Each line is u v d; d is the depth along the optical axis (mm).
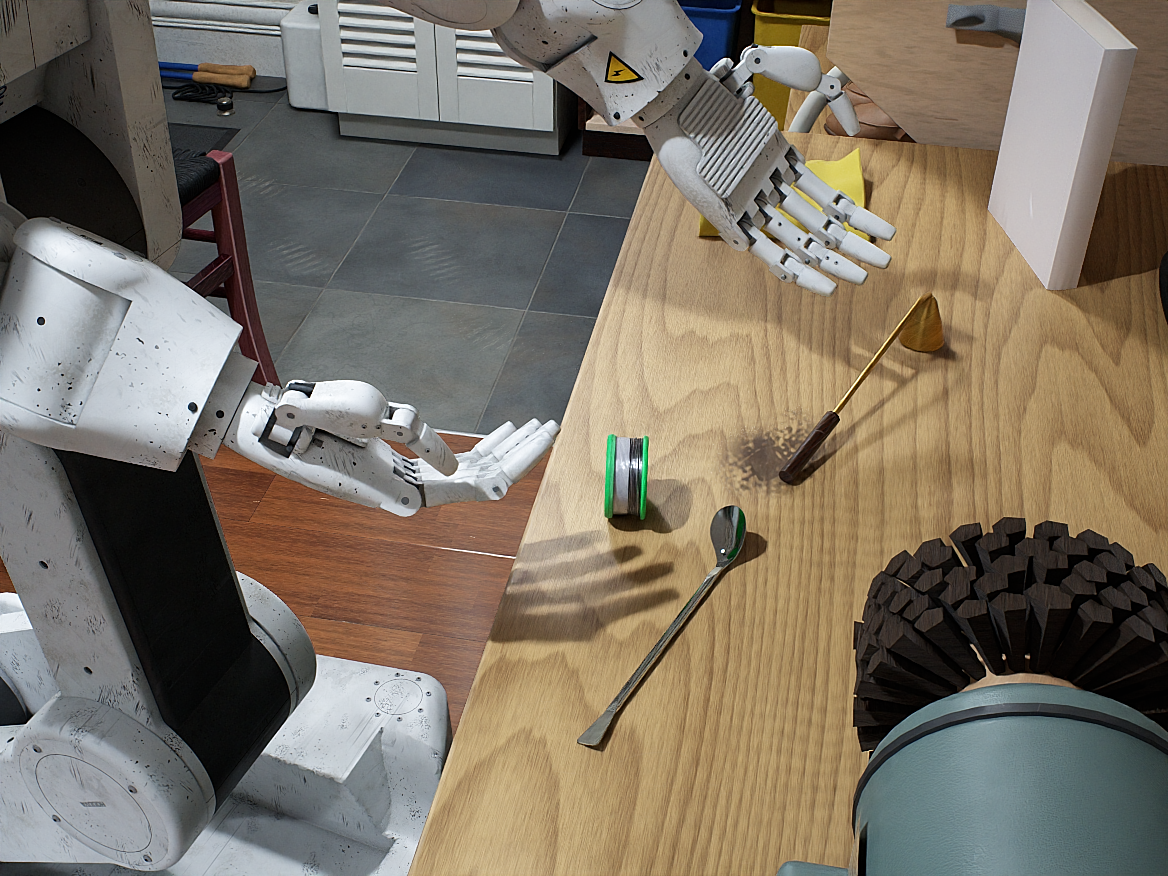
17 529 949
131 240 902
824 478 868
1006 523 541
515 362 2530
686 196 879
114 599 971
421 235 2899
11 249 692
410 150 3216
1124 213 1151
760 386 946
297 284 2737
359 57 3099
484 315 2655
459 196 3039
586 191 3064
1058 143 1018
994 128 1264
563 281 2758
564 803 668
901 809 466
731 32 2976
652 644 752
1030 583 537
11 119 870
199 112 3369
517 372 2504
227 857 1324
